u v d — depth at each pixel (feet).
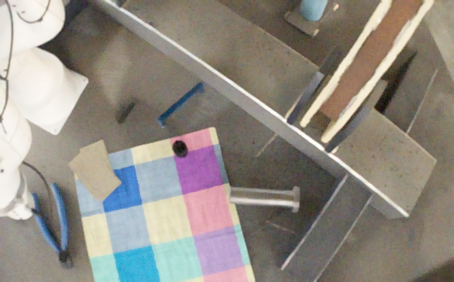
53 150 2.081
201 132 2.096
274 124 1.979
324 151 1.804
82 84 2.171
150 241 1.934
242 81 1.896
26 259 1.907
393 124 1.835
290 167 2.042
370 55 1.182
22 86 1.704
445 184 1.997
